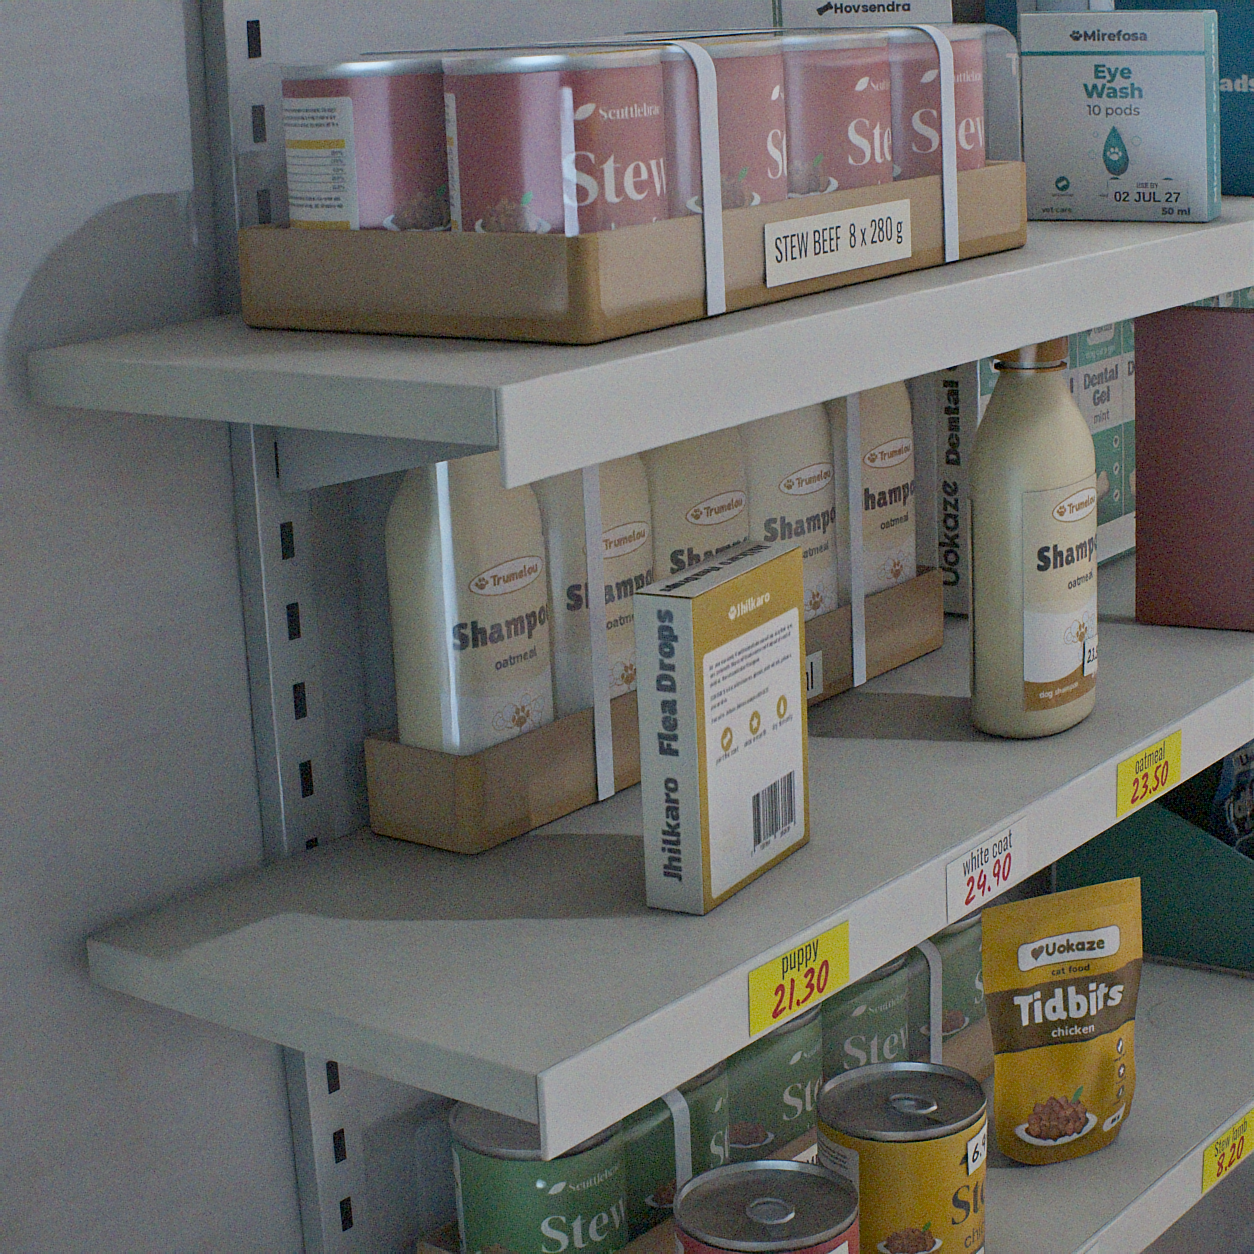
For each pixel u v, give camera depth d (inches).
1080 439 43.15
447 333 33.10
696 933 35.59
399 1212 43.41
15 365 34.86
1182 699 45.53
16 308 34.74
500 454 29.28
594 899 37.09
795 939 35.25
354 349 32.70
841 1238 38.33
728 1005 34.13
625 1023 32.62
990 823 39.53
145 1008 38.20
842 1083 43.56
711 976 34.03
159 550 37.42
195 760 38.48
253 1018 34.32
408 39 40.22
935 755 43.04
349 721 41.07
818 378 34.06
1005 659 43.26
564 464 30.08
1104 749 42.89
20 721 35.68
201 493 37.95
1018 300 38.06
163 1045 38.58
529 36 42.51
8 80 34.08
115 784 37.25
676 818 36.02
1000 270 38.09
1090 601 43.99
